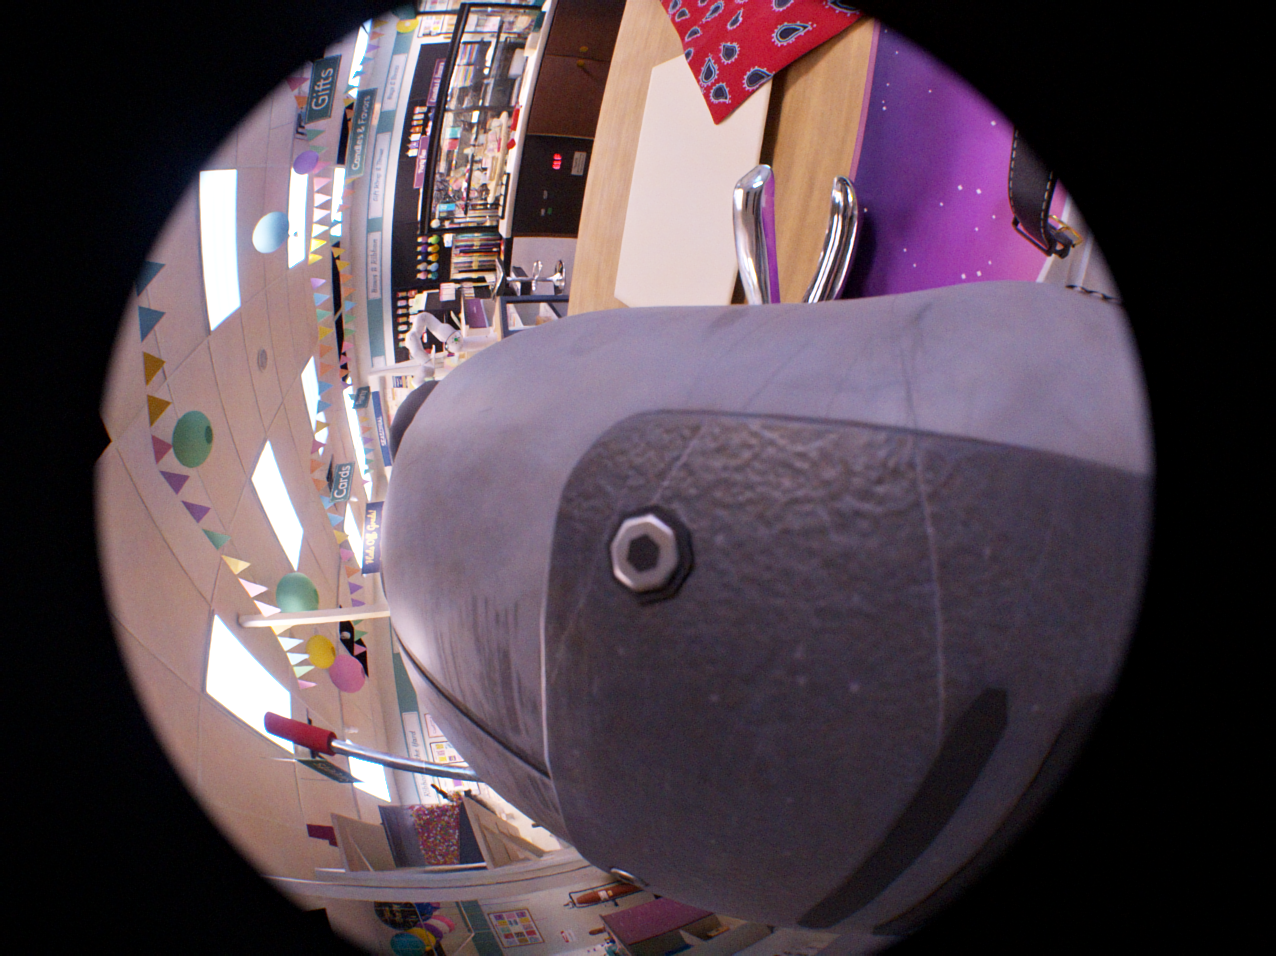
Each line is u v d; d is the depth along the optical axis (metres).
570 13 0.681
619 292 0.369
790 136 0.153
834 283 0.160
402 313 6.391
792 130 0.150
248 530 2.225
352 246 5.167
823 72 0.109
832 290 0.162
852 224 0.140
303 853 1.216
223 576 1.716
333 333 4.860
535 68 0.856
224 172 1.030
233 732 1.236
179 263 0.958
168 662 0.876
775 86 0.142
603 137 0.363
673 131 0.234
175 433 1.094
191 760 0.743
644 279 0.321
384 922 1.363
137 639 0.687
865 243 0.139
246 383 2.238
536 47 0.797
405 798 3.884
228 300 1.681
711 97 0.181
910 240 0.117
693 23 0.164
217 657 1.365
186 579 1.250
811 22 0.088
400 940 1.248
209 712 1.080
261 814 1.068
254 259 1.958
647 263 0.312
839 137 0.126
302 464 3.674
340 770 1.747
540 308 4.051
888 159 0.108
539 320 3.572
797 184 0.164
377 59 2.760
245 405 2.248
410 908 1.569
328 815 1.878
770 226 0.123
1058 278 0.061
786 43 0.109
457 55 0.800
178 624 1.065
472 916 2.710
